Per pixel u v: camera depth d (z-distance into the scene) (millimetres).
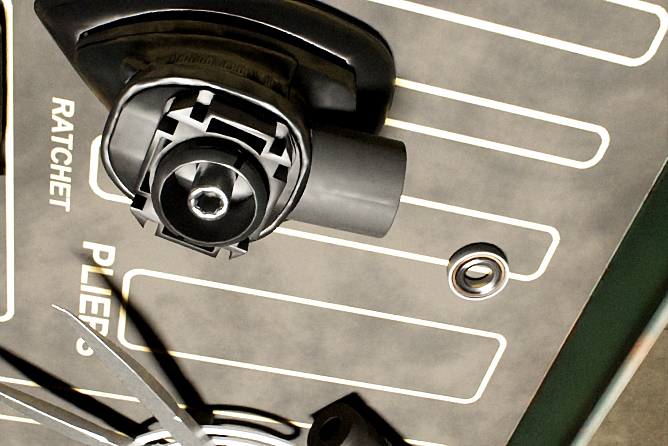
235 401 411
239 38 259
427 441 434
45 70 298
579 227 348
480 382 407
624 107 313
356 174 249
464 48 297
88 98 305
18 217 338
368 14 288
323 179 248
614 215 345
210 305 370
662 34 294
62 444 428
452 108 312
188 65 233
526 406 422
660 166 330
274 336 383
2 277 357
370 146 255
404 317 377
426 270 361
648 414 1664
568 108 313
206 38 255
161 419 376
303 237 348
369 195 251
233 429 398
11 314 369
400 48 296
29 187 329
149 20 278
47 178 326
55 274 357
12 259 350
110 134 235
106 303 367
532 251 356
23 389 401
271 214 252
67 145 317
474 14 289
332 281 363
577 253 357
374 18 289
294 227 344
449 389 409
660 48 299
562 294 372
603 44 297
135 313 372
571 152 325
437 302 373
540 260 359
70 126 311
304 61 263
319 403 413
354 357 393
